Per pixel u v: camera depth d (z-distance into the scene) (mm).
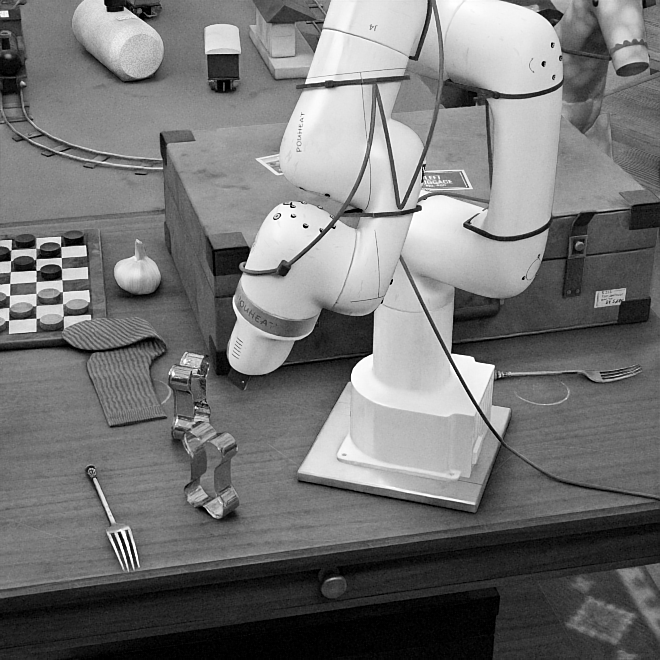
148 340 1733
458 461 1470
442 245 1357
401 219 1243
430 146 1865
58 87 2565
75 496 1463
